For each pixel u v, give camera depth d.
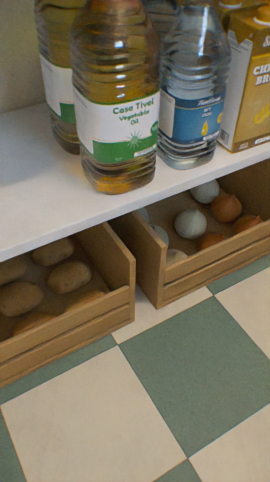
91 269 0.891
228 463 0.642
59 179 0.598
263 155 0.660
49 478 0.624
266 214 0.966
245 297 0.861
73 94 0.516
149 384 0.728
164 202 1.046
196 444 0.660
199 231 0.926
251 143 0.650
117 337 0.791
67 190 0.581
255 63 0.545
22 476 0.625
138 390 0.720
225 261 0.853
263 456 0.649
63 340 0.724
